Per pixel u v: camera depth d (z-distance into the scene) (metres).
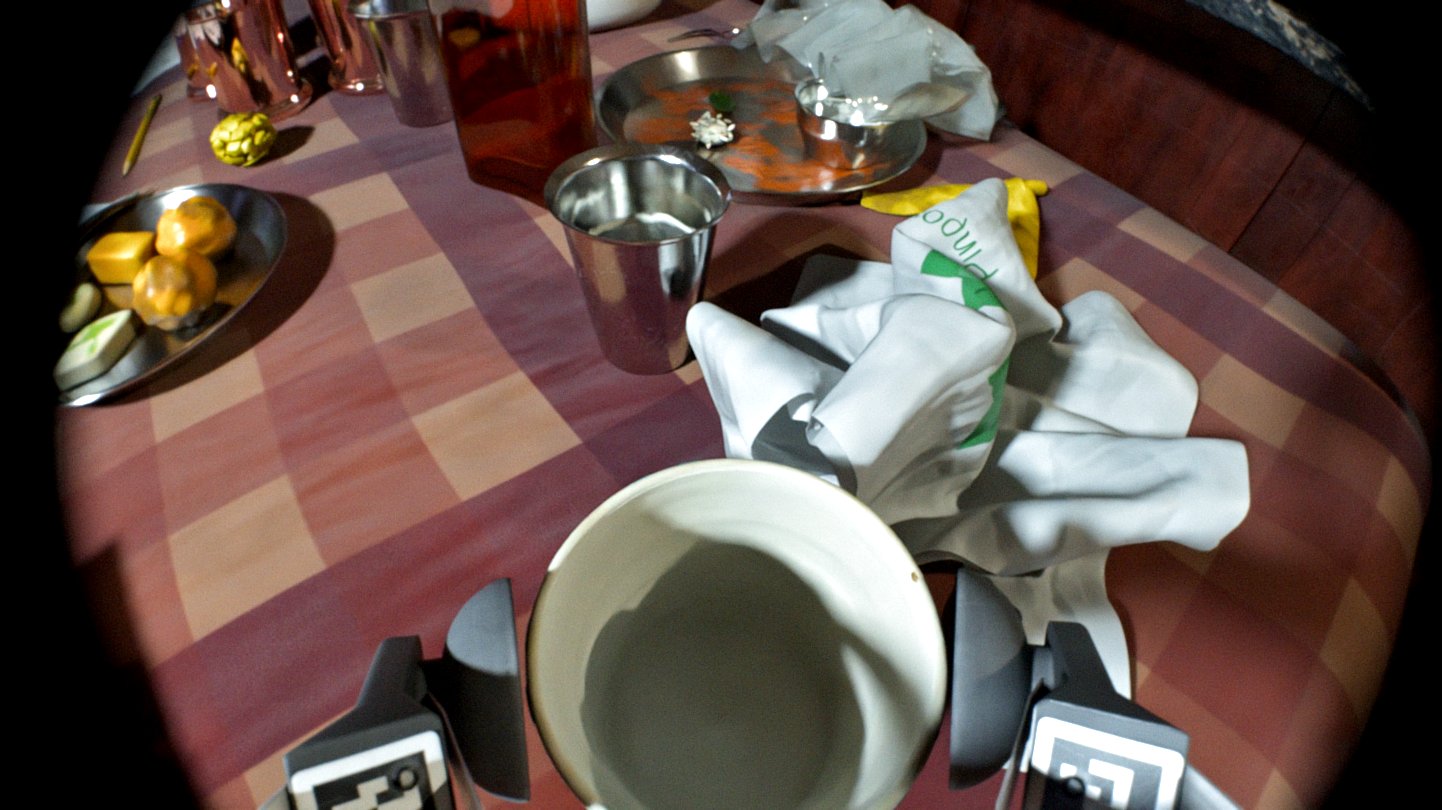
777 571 0.166
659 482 0.133
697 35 0.546
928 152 0.449
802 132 0.406
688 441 0.261
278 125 0.409
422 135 0.407
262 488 0.227
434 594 0.209
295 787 0.062
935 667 0.112
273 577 0.205
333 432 0.247
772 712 0.183
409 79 0.381
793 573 0.162
